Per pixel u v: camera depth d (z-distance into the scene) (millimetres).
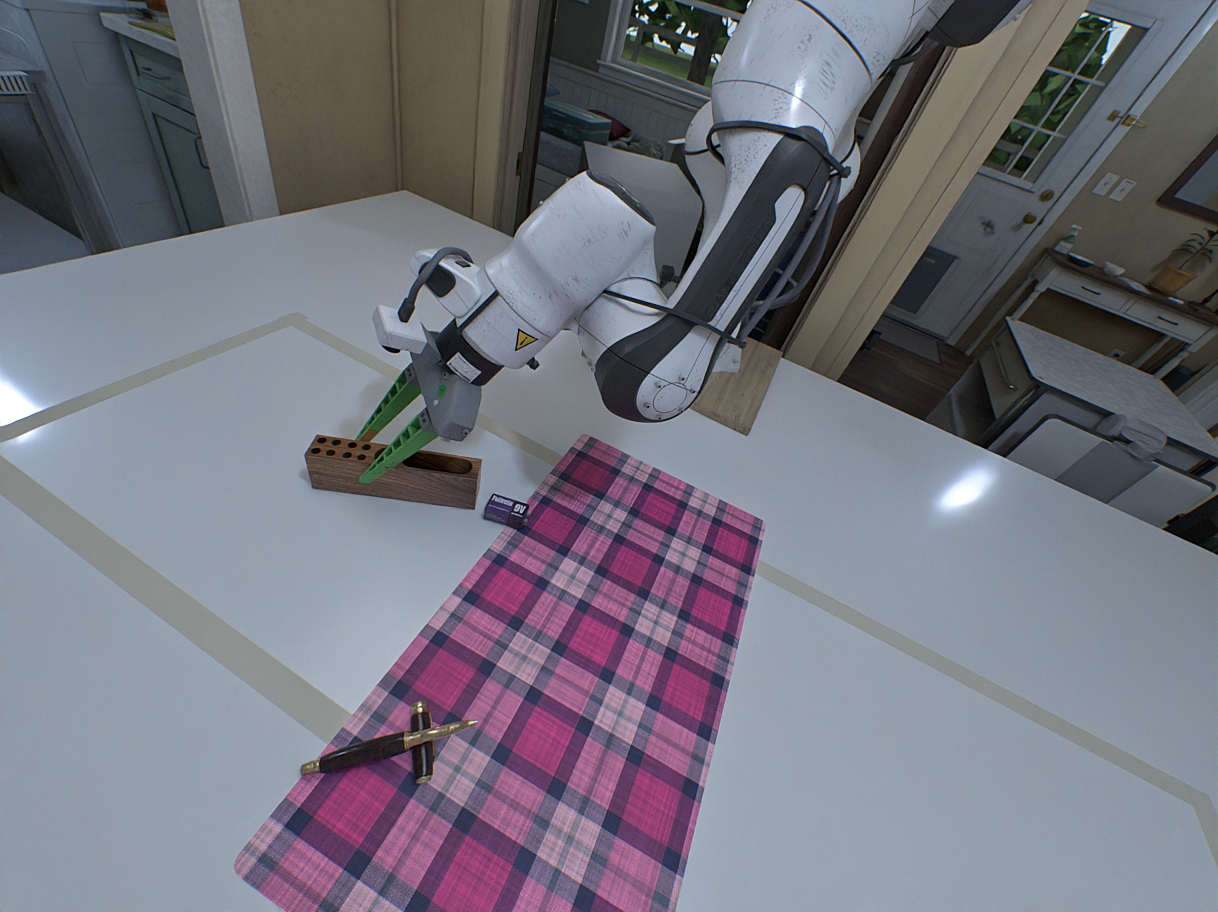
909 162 833
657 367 391
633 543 576
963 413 1511
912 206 874
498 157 1187
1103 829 458
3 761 320
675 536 599
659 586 541
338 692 396
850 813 419
